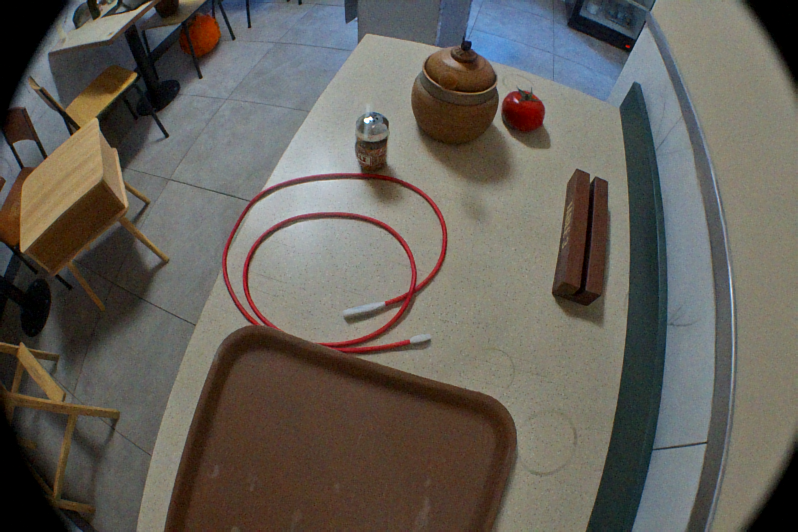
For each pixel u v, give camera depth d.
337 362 0.384
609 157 0.560
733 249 0.282
